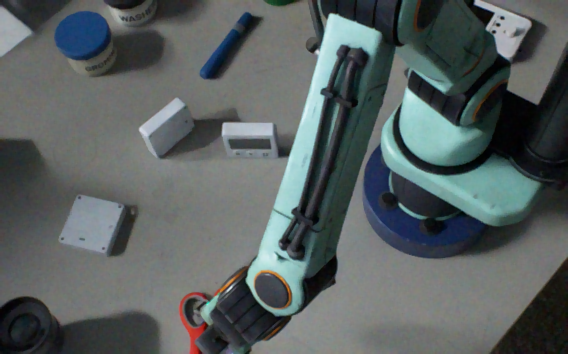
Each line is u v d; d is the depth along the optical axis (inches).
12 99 43.67
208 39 44.68
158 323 37.23
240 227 39.20
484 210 31.22
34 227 39.98
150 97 43.13
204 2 45.92
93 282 38.40
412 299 36.93
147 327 37.18
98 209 39.32
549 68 42.26
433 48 21.31
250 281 21.52
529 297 36.62
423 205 35.56
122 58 44.46
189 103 42.78
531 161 31.44
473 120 28.58
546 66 42.33
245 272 22.82
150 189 40.52
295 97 42.50
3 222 40.23
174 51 44.45
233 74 43.46
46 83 44.02
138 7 43.95
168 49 44.54
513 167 31.71
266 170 40.58
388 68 19.20
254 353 36.27
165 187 40.52
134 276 38.39
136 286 38.15
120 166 41.27
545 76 42.04
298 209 19.90
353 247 38.32
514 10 44.16
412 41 18.59
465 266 37.50
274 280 20.77
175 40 44.80
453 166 31.90
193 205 39.94
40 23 54.99
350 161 19.71
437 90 28.03
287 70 43.34
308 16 44.95
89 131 42.38
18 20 55.23
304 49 43.91
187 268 38.40
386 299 37.01
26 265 39.05
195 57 44.16
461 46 23.77
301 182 19.92
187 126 41.26
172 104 39.73
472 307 36.57
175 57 44.25
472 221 36.57
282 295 20.82
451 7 21.10
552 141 29.76
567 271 68.43
